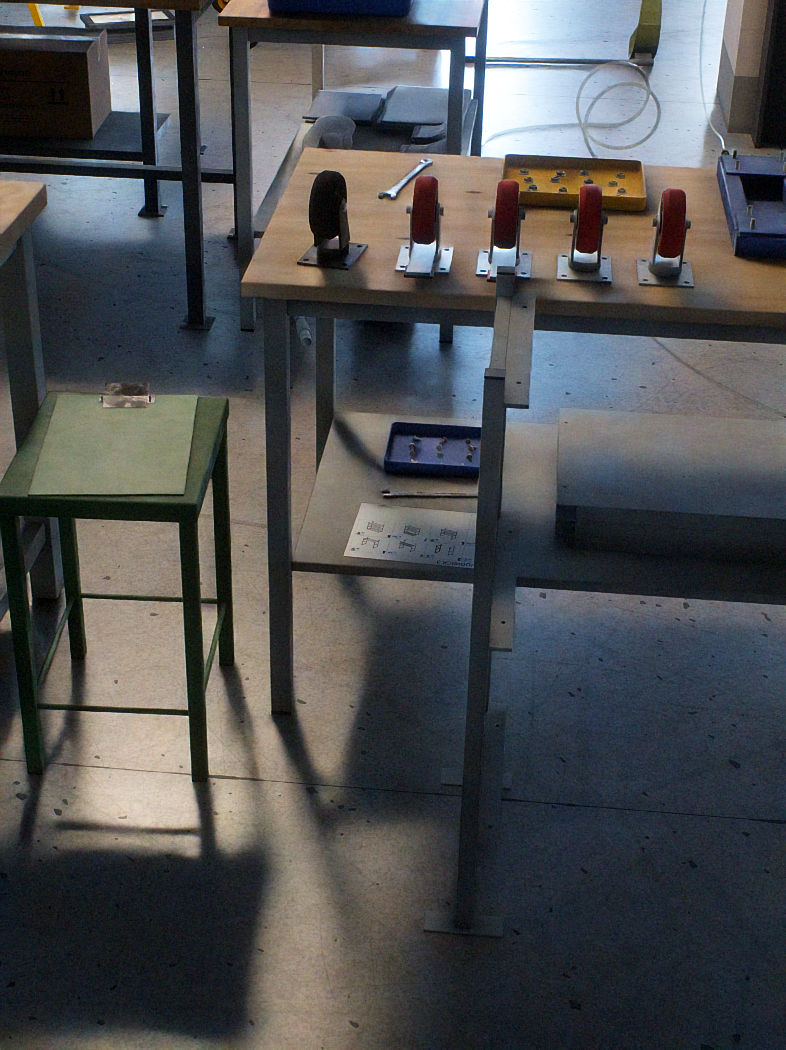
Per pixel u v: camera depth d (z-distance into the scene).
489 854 2.322
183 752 2.746
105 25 6.652
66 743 2.761
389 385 3.986
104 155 4.914
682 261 2.515
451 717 2.845
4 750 2.741
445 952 2.363
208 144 5.595
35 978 2.304
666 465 2.839
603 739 2.800
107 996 2.278
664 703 2.892
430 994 2.293
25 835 2.561
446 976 2.323
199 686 2.583
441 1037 2.227
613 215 2.699
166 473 2.487
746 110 5.788
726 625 3.110
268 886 2.473
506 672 2.964
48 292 4.445
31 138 4.990
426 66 6.518
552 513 2.857
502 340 2.131
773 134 5.724
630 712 2.868
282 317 2.471
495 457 2.009
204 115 5.885
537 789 2.682
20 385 2.898
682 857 2.548
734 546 2.723
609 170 2.883
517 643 3.044
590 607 3.154
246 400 3.900
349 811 2.625
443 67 6.511
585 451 2.878
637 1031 2.243
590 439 2.918
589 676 2.958
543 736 2.804
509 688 2.922
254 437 3.736
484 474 2.022
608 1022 2.256
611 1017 2.264
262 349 4.153
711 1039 2.233
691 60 6.681
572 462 2.842
